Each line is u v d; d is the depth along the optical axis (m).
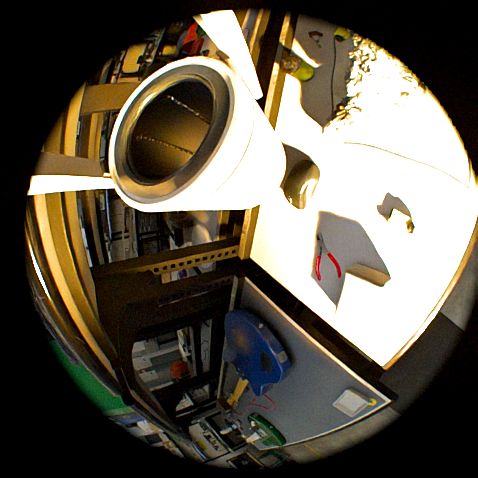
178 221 0.999
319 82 0.374
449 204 0.228
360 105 0.270
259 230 0.644
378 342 0.374
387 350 0.353
